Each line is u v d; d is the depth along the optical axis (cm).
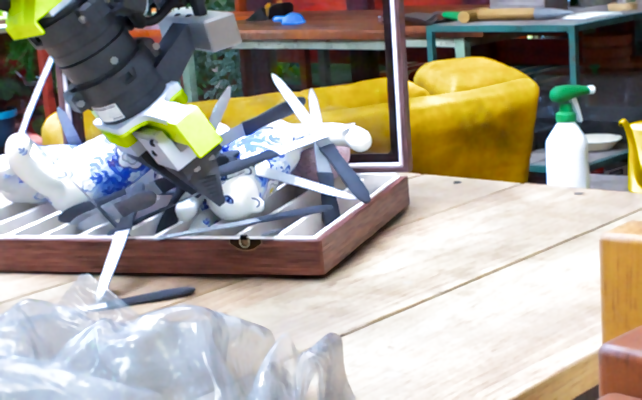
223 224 100.2
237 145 107.4
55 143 175.8
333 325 83.6
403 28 114.2
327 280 94.3
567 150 239.5
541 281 90.3
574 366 73.6
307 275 96.1
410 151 116.2
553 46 401.5
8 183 110.7
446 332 80.6
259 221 100.5
